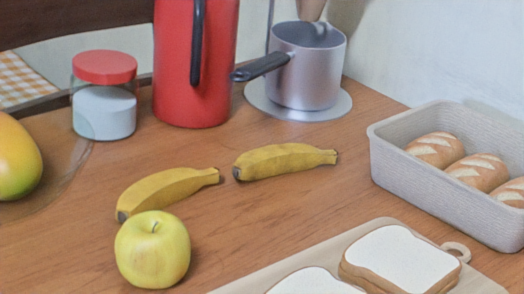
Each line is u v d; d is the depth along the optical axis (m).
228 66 1.205
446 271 0.965
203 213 1.041
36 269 0.895
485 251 1.088
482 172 1.160
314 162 1.176
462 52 1.359
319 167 1.192
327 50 1.280
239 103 1.314
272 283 0.928
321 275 0.914
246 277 0.928
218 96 1.212
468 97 1.377
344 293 0.895
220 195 1.083
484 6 1.311
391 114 1.383
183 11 1.131
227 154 1.174
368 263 0.949
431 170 1.095
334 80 1.322
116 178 1.071
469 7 1.327
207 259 0.965
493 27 1.312
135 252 0.867
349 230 1.046
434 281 0.944
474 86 1.364
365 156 1.245
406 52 1.424
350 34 1.483
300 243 1.026
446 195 1.102
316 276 0.911
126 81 1.114
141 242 0.868
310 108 1.316
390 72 1.456
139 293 0.894
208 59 1.172
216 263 0.962
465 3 1.329
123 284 0.901
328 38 1.371
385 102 1.419
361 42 1.474
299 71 1.283
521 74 1.307
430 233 1.100
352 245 0.973
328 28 1.368
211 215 1.041
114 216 1.001
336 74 1.320
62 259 0.917
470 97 1.375
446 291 0.970
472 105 1.377
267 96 1.340
